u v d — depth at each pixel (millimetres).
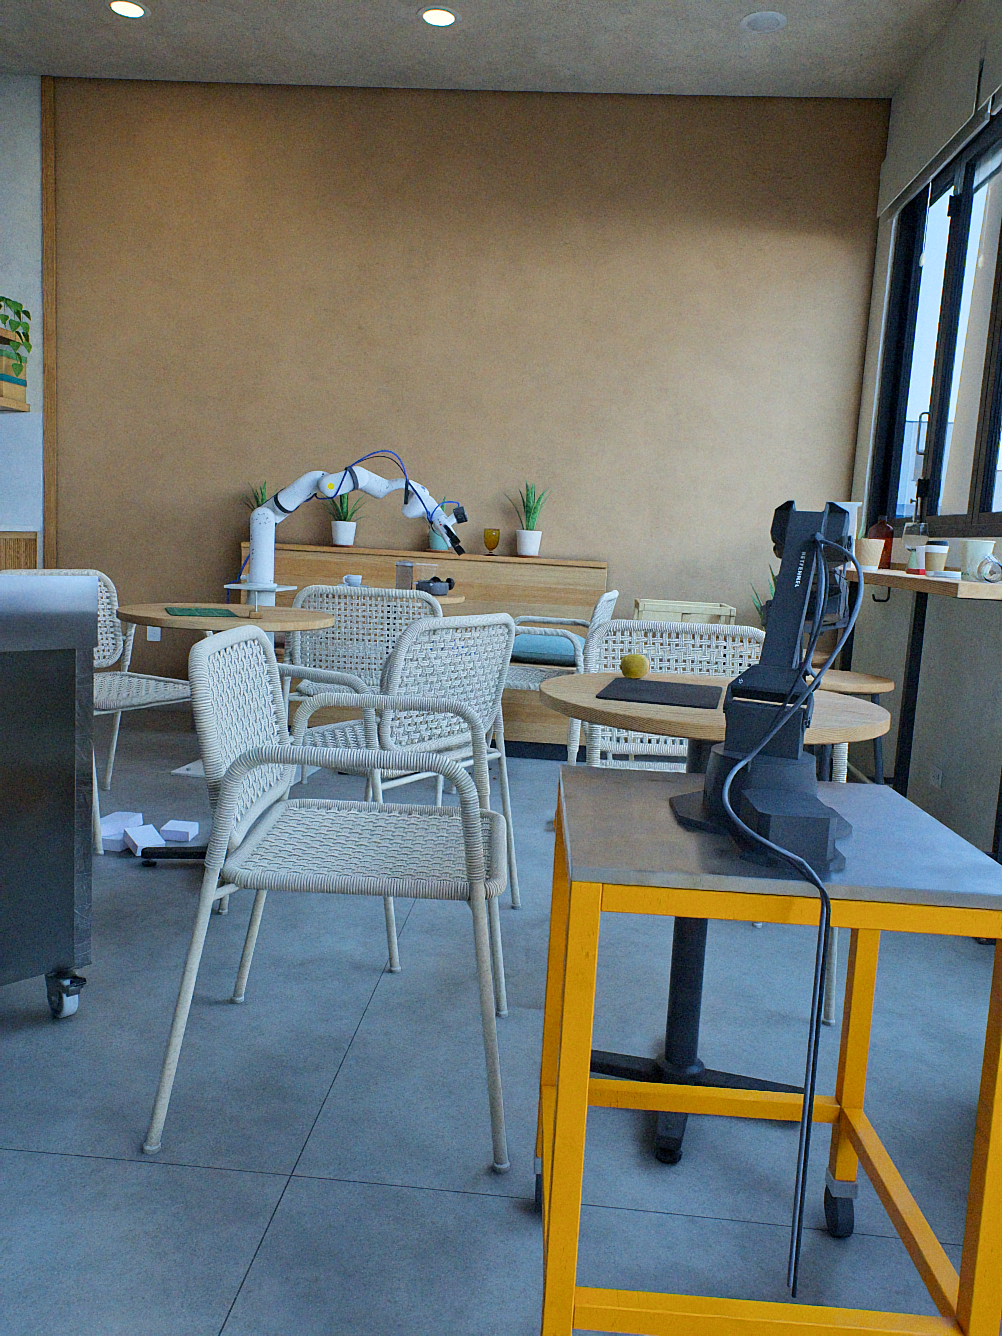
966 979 2548
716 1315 1113
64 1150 1675
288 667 2501
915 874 1093
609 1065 1942
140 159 5132
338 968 2405
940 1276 1194
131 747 4561
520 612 5101
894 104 4789
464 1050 2058
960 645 3522
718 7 4106
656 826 1220
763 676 1277
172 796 3801
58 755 2011
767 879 1051
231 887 1660
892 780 3668
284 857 1803
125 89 5098
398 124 5018
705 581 5164
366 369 5168
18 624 1914
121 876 2938
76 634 1997
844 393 5007
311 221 5104
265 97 5051
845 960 2621
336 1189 1611
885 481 4767
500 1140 1670
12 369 5163
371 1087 1905
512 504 5192
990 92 3413
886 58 4457
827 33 4268
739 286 4986
